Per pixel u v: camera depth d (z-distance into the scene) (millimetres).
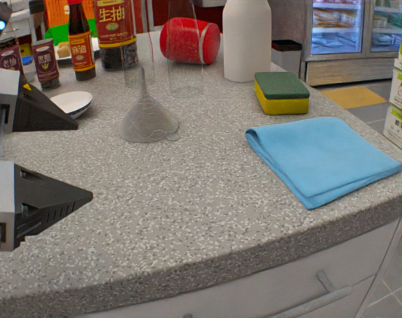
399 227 397
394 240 411
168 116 447
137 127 429
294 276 365
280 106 470
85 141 441
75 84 638
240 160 387
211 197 335
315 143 395
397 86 1694
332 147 391
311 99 522
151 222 309
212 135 437
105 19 618
